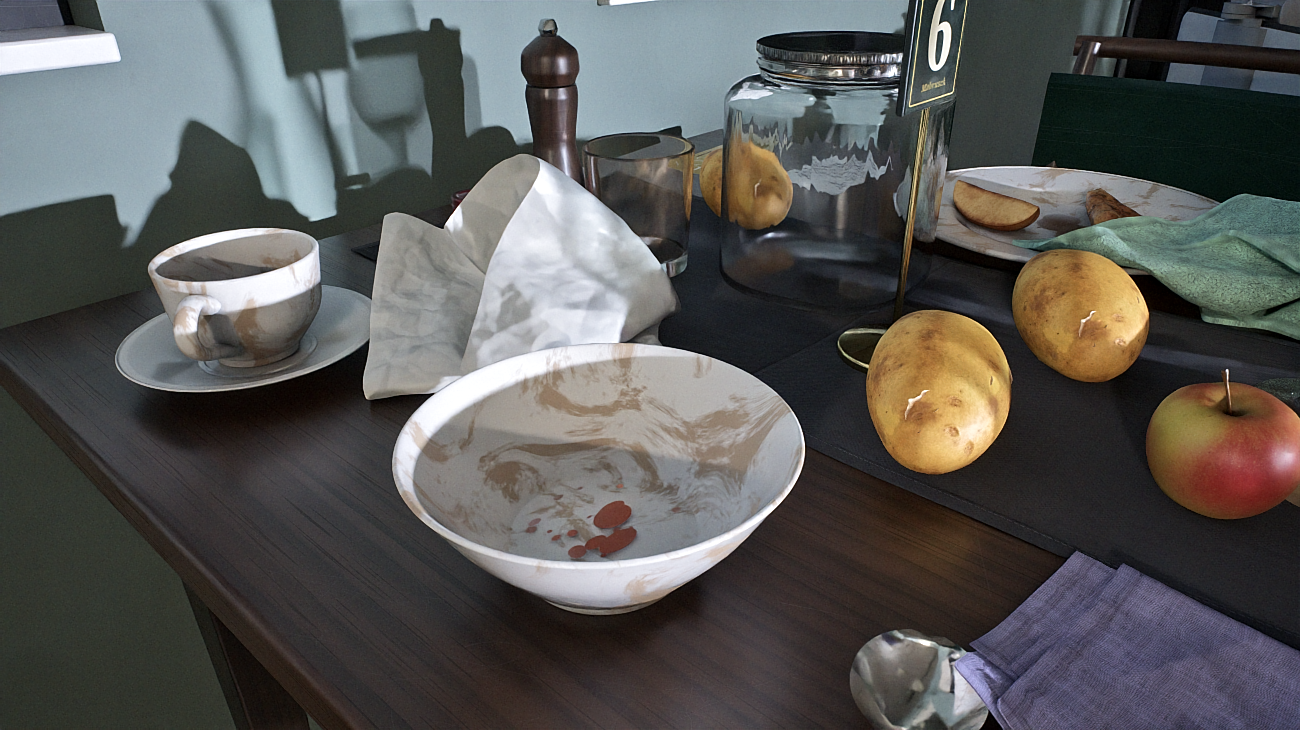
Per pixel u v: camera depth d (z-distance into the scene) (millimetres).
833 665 319
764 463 355
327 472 431
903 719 294
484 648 328
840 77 527
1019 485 413
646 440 404
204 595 381
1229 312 564
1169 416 383
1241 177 1011
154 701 826
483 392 389
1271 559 366
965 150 1827
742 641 330
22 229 629
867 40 572
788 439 346
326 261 690
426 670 318
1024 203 695
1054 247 627
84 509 723
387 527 392
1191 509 387
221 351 482
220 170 719
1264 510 373
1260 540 377
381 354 500
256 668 690
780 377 510
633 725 296
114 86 644
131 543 762
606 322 482
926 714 296
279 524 395
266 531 390
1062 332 479
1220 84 1278
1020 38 1858
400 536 386
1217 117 1011
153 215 692
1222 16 1249
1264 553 369
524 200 492
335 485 421
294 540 385
